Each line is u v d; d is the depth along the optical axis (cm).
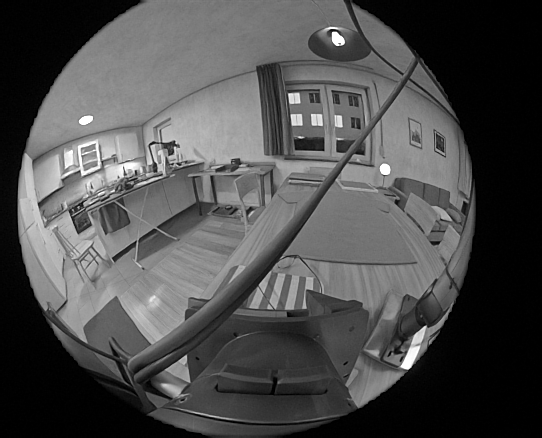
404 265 22.0
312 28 43.8
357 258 32.2
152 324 68.4
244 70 155.3
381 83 80.2
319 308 8.2
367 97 115.3
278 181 227.0
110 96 95.9
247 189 129.2
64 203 121.1
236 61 126.7
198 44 75.3
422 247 22.5
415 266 18.8
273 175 226.3
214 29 54.9
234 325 5.4
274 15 35.5
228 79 179.6
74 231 134.0
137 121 261.2
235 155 238.5
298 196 83.5
